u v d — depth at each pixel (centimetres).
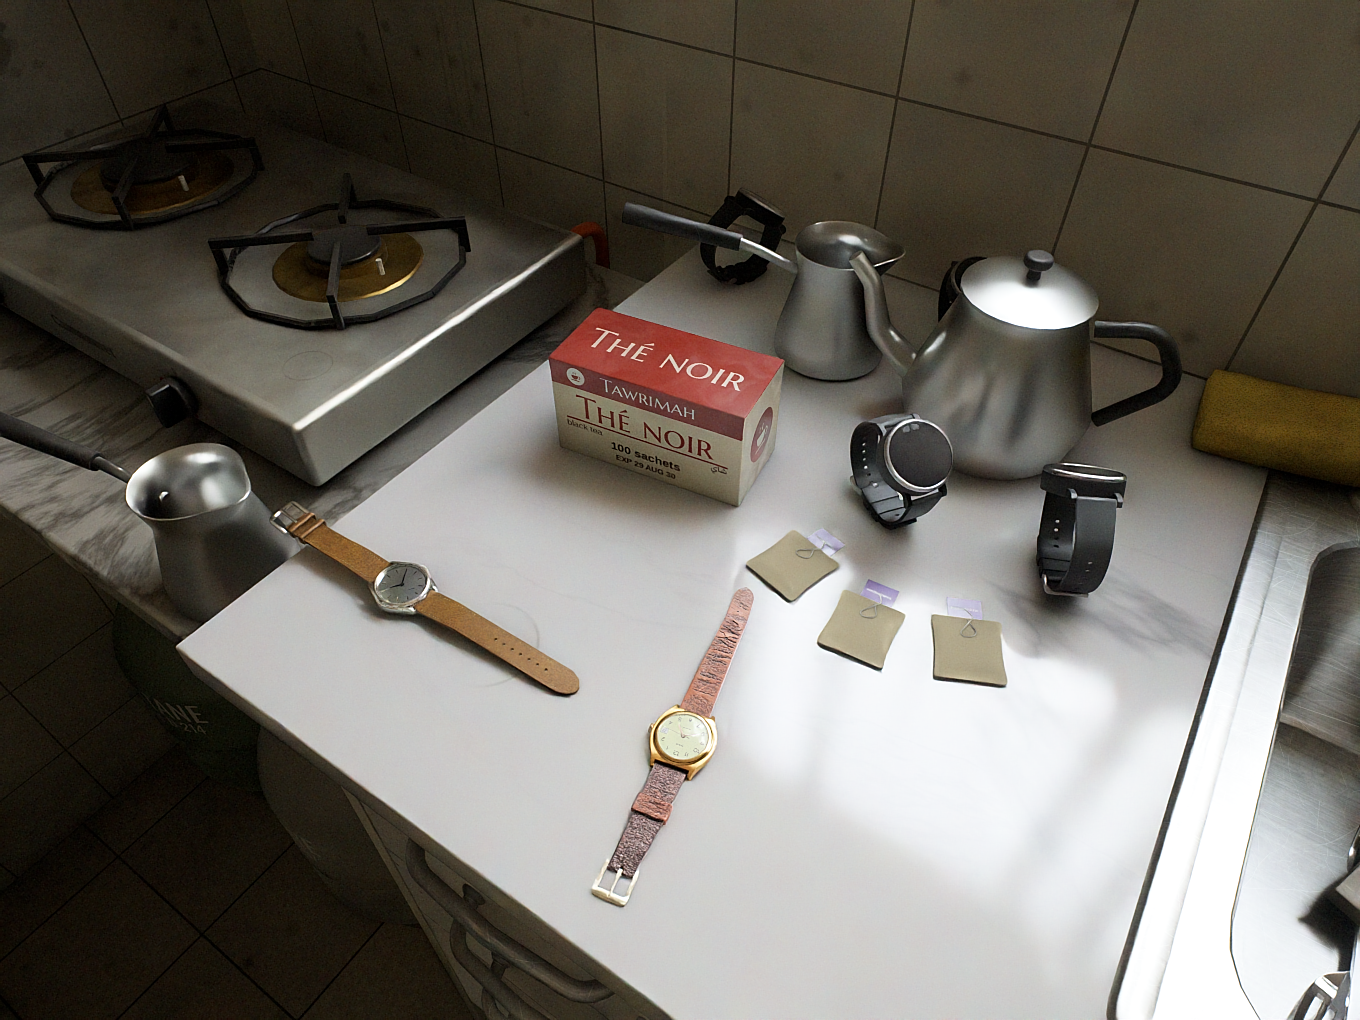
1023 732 48.0
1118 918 41.3
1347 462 58.9
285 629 52.3
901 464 53.0
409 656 51.0
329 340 69.8
